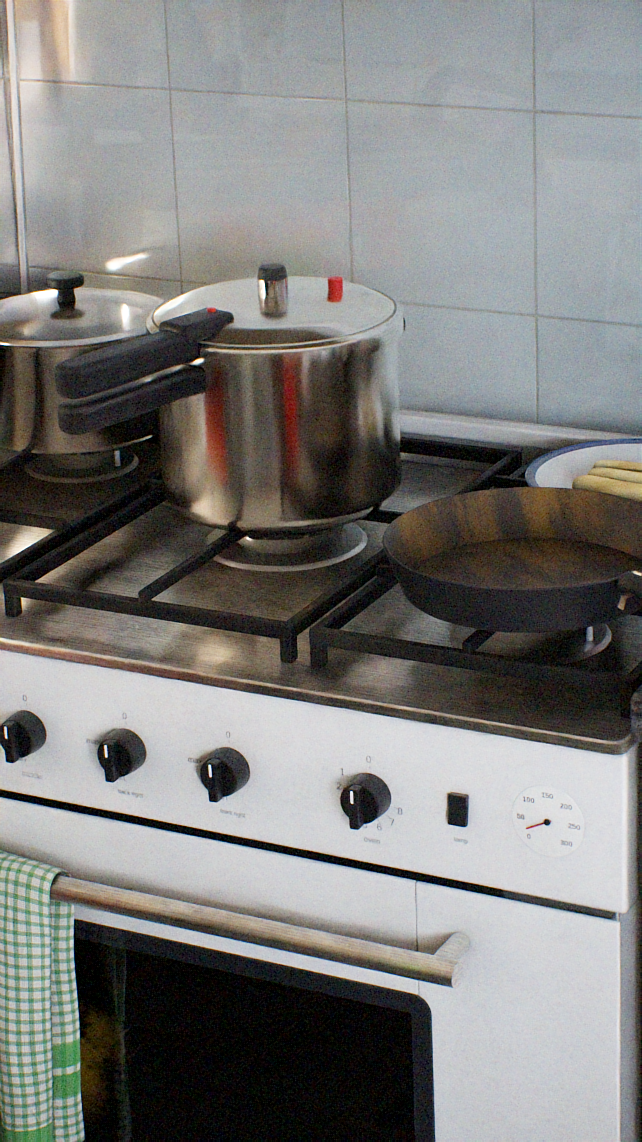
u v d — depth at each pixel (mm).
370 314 2354
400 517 2264
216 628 2228
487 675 2166
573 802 2077
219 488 2356
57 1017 2342
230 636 2266
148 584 2388
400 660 2202
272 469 2336
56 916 2309
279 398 2313
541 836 2101
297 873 2219
